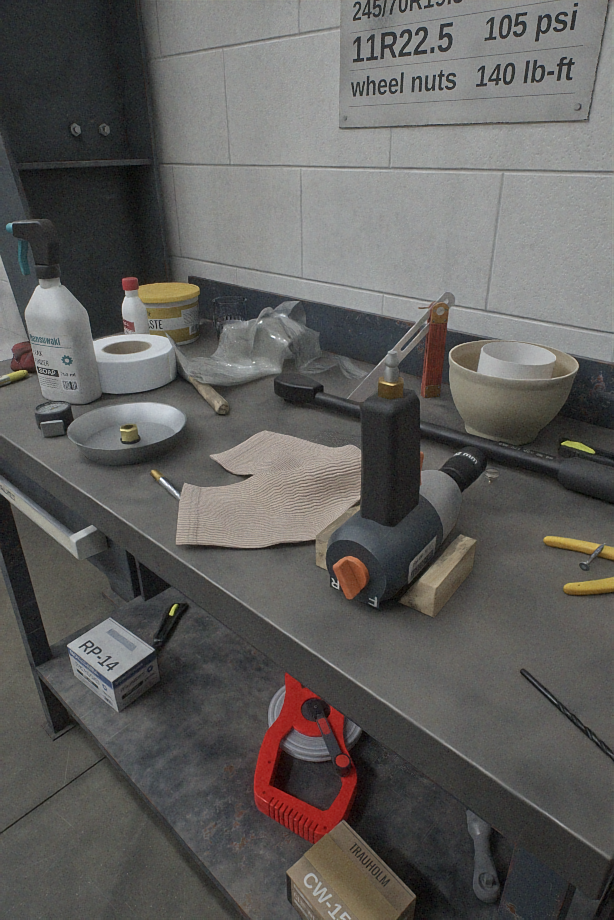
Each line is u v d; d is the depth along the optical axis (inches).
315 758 44.78
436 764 16.64
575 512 25.97
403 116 37.41
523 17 31.07
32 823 50.27
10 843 48.85
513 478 28.64
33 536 87.16
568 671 18.26
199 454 31.32
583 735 16.30
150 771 44.59
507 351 32.87
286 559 23.35
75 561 81.79
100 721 48.52
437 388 37.51
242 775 44.20
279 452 30.14
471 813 40.22
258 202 48.61
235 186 49.79
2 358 101.55
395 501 19.63
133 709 49.50
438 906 36.47
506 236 35.68
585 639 19.41
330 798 42.56
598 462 29.09
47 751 56.22
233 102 46.84
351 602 21.12
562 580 22.00
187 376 39.98
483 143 34.77
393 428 18.26
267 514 25.87
